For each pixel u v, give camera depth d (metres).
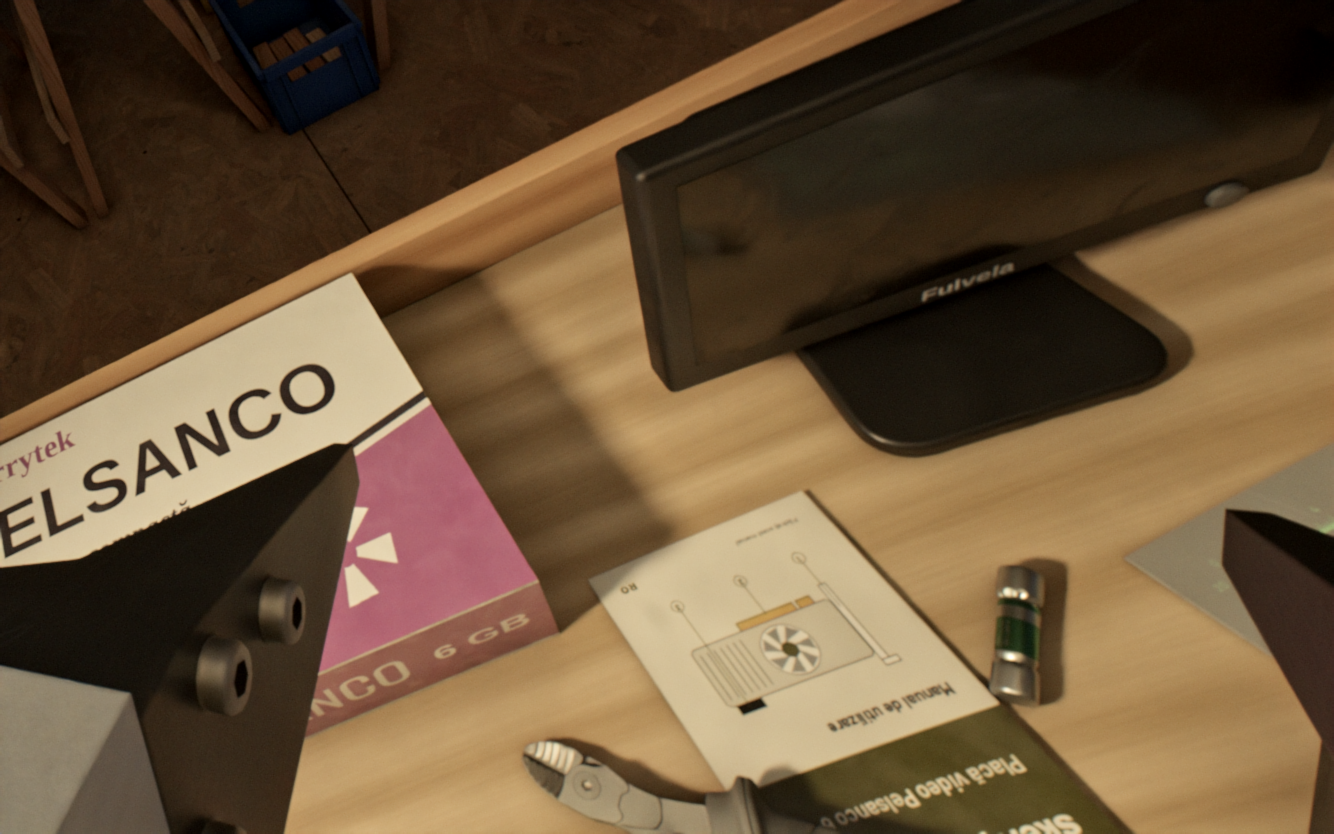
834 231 0.419
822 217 0.411
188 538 0.105
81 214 1.983
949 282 0.454
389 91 1.845
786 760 0.424
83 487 0.587
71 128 1.828
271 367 0.581
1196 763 0.381
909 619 0.435
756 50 0.579
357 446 0.526
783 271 0.432
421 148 1.725
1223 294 0.464
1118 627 0.410
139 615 0.089
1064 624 0.417
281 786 0.101
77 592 0.095
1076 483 0.443
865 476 0.477
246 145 1.926
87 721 0.075
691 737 0.444
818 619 0.448
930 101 0.375
